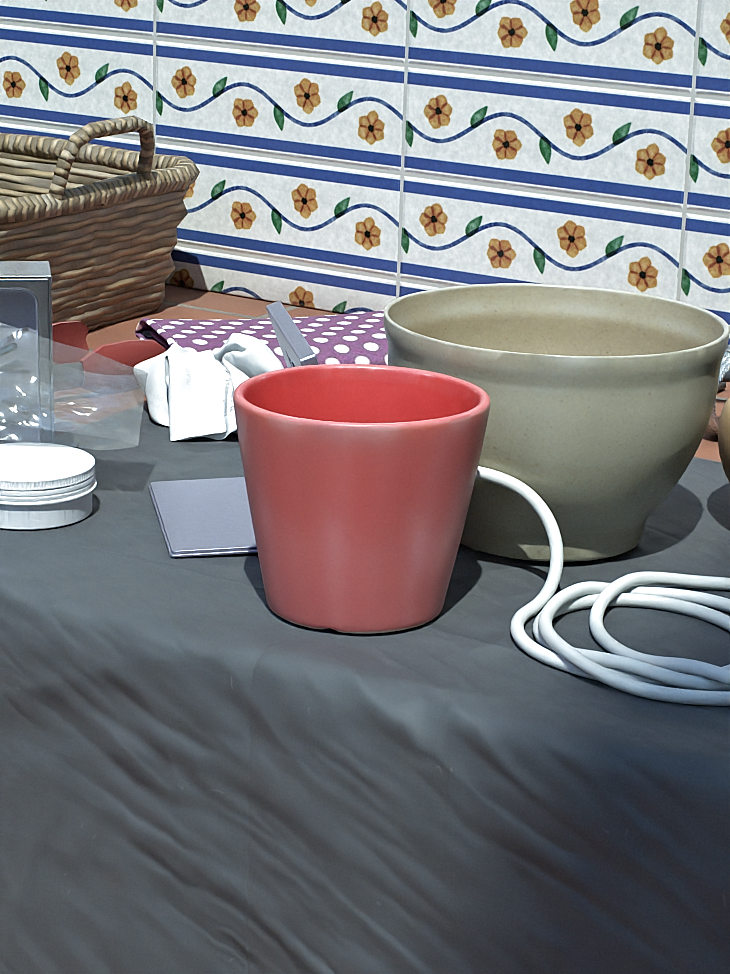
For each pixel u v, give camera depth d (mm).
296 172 1581
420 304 1153
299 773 965
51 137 1638
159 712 998
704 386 1073
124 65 1635
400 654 978
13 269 1193
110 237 1500
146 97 1632
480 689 939
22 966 1074
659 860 884
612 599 1035
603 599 1027
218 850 999
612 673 945
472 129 1503
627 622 1025
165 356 1306
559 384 1035
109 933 1040
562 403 1038
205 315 1573
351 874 963
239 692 973
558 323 1184
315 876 973
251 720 973
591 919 906
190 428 1275
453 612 1030
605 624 1022
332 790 958
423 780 933
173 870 1014
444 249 1535
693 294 1449
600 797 892
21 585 1039
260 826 985
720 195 1424
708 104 1415
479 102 1496
